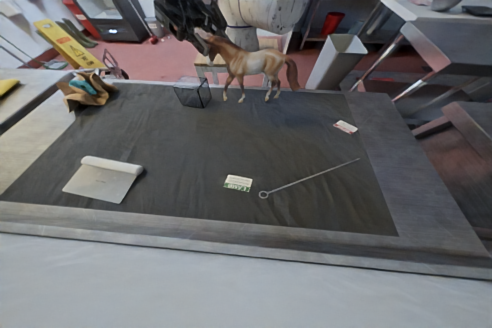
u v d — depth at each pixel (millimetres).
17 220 226
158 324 74
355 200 304
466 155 474
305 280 139
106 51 1567
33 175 331
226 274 137
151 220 283
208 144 378
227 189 316
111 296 93
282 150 369
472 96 1224
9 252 144
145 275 122
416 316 99
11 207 295
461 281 171
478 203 438
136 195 308
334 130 405
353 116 435
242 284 121
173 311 84
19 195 307
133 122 418
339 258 189
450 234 273
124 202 300
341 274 161
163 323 75
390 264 186
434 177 333
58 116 431
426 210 295
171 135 394
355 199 305
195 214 289
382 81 1116
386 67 2214
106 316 77
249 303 97
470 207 453
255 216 287
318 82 1531
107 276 116
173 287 108
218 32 280
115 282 108
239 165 346
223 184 322
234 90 498
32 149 369
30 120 422
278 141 384
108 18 2240
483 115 439
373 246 262
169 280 118
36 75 542
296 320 86
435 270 183
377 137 393
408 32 788
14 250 150
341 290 126
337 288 129
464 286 157
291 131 402
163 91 493
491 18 873
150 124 414
